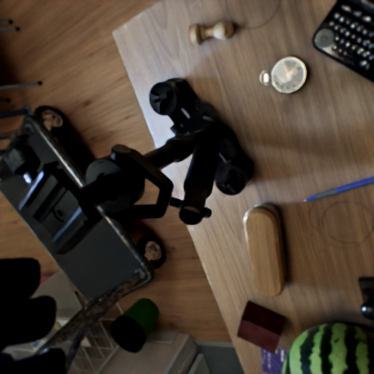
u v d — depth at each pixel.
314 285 0.544
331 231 0.496
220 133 0.504
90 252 1.781
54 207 0.266
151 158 0.366
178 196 0.604
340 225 0.486
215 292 0.652
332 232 0.496
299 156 0.475
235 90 0.482
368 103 0.411
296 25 0.415
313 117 0.447
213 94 0.500
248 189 0.533
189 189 0.338
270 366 0.658
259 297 0.606
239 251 0.588
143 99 0.560
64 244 0.262
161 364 1.922
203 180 0.349
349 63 0.391
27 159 0.258
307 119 0.451
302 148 0.469
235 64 0.468
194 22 0.472
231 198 0.554
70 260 1.898
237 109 0.491
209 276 0.644
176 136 0.433
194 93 0.513
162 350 2.039
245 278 0.605
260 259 0.524
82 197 0.251
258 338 0.577
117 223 1.626
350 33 0.380
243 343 0.670
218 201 0.568
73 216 0.252
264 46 0.441
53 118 1.779
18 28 1.781
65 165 1.609
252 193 0.532
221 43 0.466
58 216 0.266
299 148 0.471
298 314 0.581
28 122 1.616
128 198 0.309
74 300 2.524
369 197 0.452
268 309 0.607
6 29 1.739
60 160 1.613
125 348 2.033
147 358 2.019
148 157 0.365
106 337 2.391
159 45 0.510
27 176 0.261
